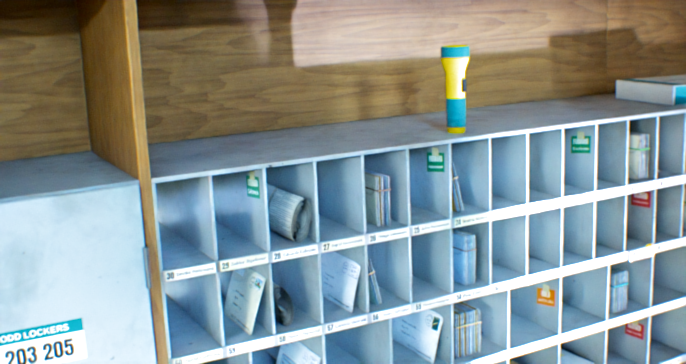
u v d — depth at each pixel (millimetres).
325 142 1680
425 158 1734
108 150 1555
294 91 1902
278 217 1578
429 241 1763
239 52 1824
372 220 1645
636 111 1959
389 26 1991
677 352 2129
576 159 1903
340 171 1645
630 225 2045
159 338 1431
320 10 1899
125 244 1360
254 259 1488
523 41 2190
